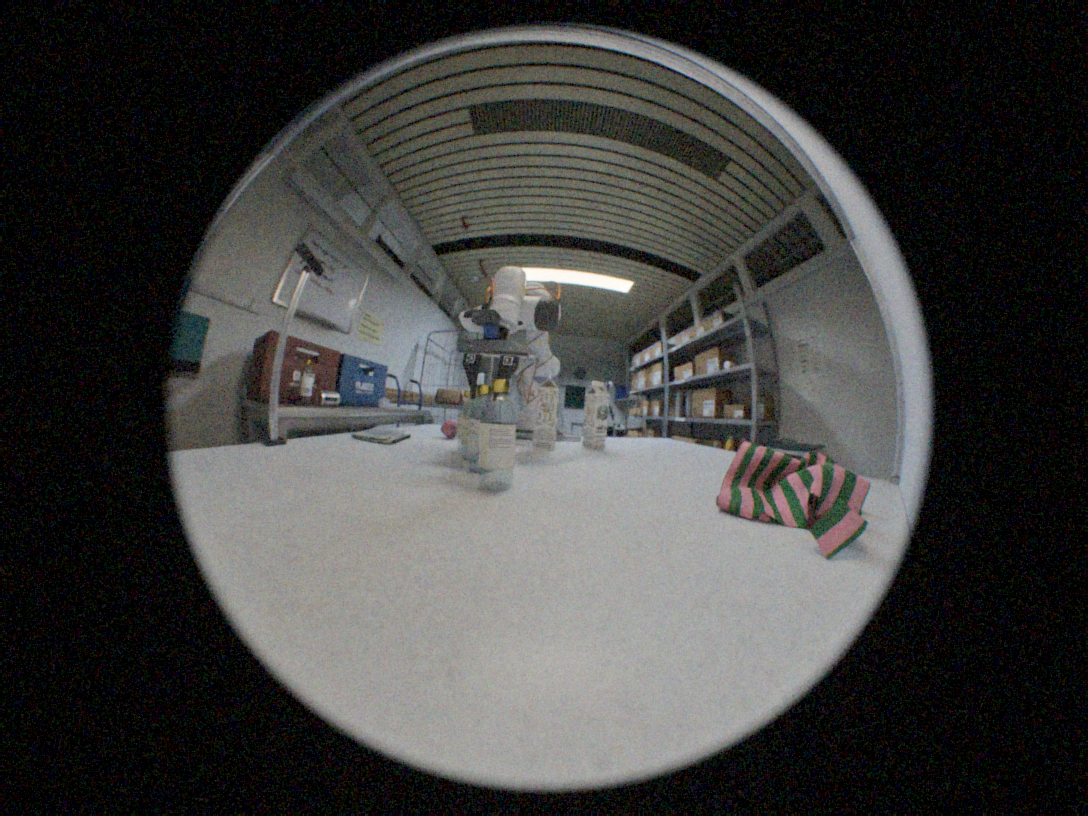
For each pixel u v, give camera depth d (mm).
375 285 964
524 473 416
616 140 423
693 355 1950
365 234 636
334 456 254
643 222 1135
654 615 69
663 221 1040
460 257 1782
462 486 299
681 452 696
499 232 1448
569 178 863
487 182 815
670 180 609
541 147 535
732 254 1029
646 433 2627
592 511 250
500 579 113
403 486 242
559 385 4407
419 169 531
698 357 1562
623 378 4453
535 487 338
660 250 1444
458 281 2297
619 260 1776
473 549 146
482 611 77
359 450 344
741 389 1284
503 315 379
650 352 2548
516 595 98
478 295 2753
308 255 151
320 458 216
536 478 389
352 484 187
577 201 1039
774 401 891
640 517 223
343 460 254
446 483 298
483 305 326
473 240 1637
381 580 71
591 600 94
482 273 2187
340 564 62
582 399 4320
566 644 57
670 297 2261
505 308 382
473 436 378
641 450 762
